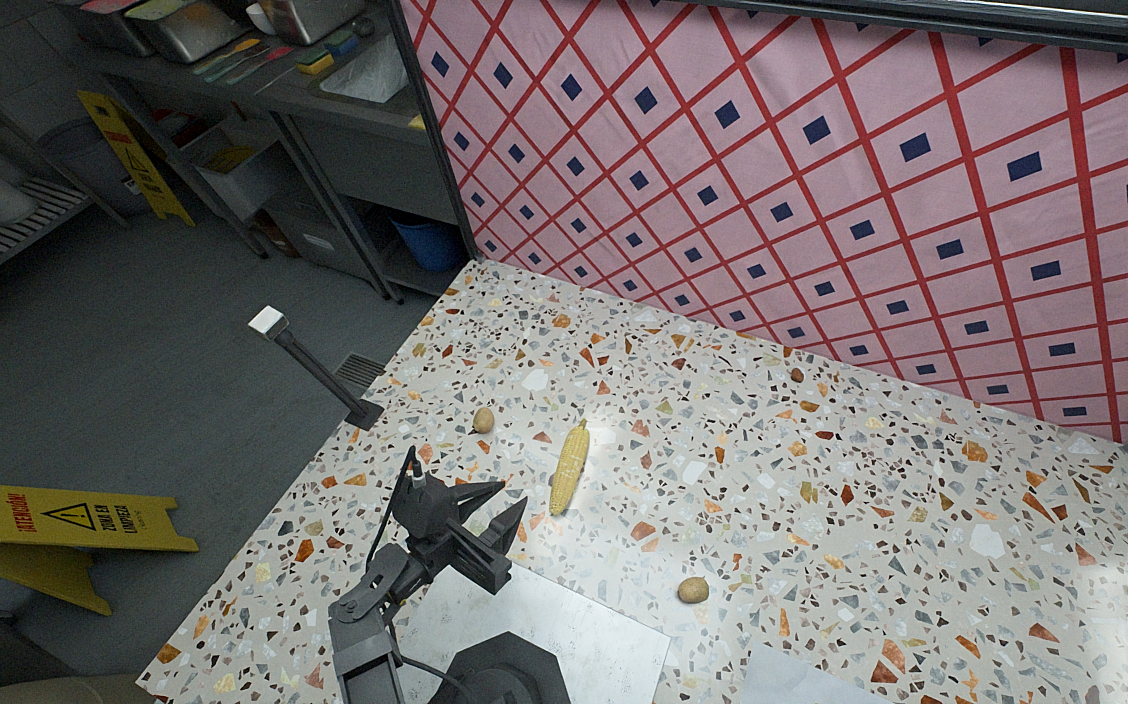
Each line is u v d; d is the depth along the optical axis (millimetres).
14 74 2156
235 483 1617
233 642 687
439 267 1817
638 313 989
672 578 706
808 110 564
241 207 2223
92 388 1867
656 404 869
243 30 1433
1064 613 658
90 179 2252
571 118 704
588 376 909
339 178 1442
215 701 649
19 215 2108
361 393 1793
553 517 764
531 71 668
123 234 2384
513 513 477
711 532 740
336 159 1370
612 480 794
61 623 1400
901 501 752
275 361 1897
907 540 720
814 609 675
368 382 1822
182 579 1452
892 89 513
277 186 2278
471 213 985
